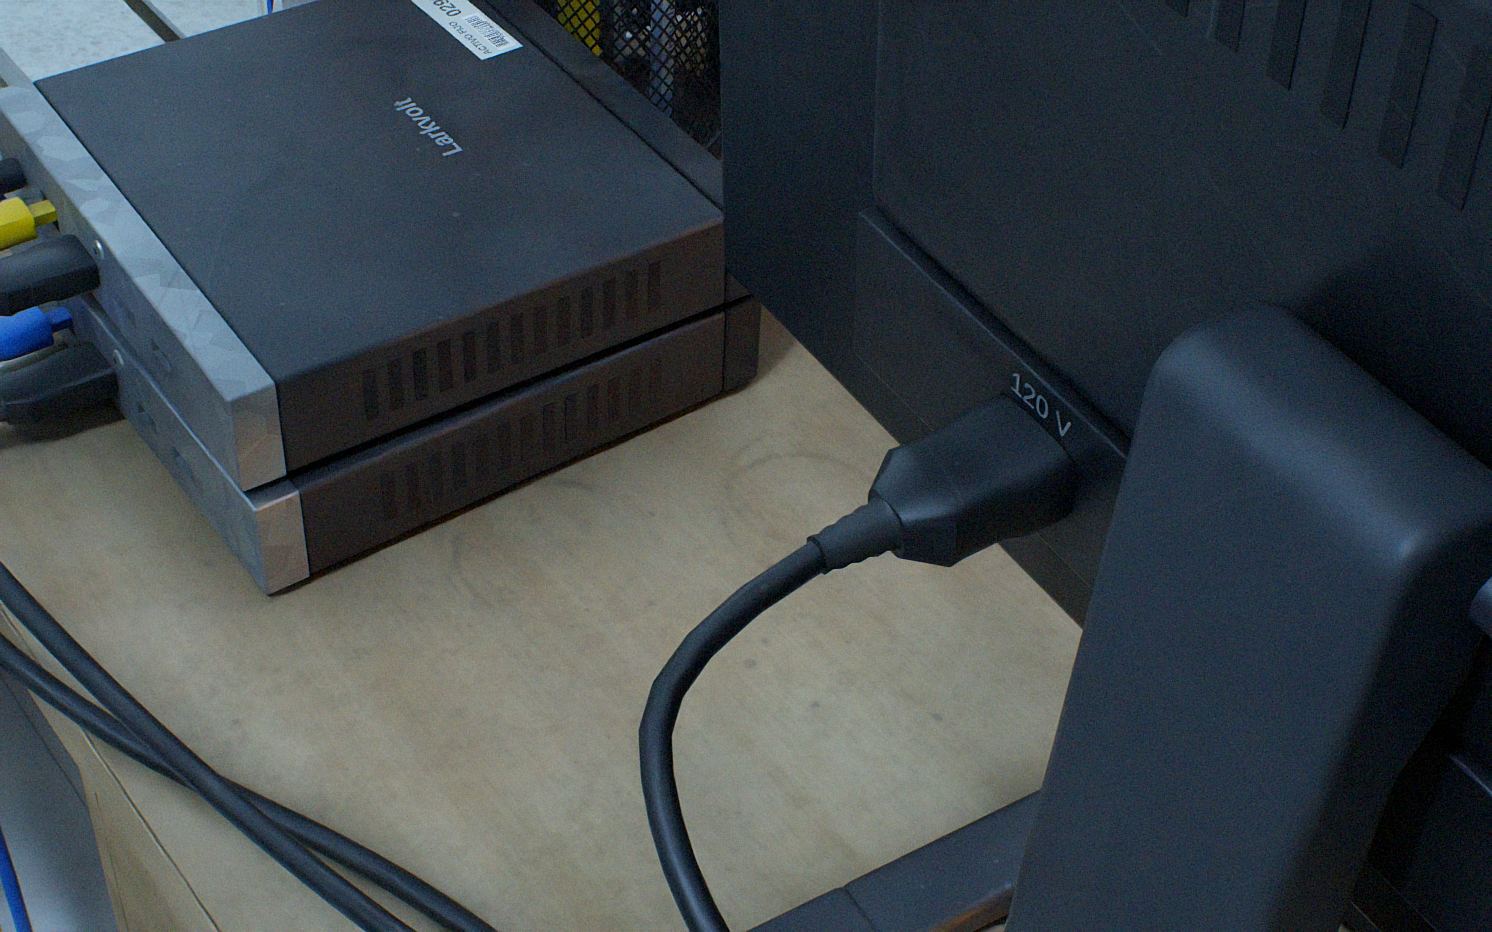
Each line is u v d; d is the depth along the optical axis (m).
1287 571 0.323
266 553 0.623
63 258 0.655
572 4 0.771
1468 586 0.317
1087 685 0.377
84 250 0.659
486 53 0.725
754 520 0.671
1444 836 0.369
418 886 0.555
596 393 0.671
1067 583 0.499
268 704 0.607
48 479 0.672
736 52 0.543
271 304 0.621
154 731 0.542
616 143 0.689
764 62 0.532
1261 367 0.329
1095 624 0.370
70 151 0.673
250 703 0.607
